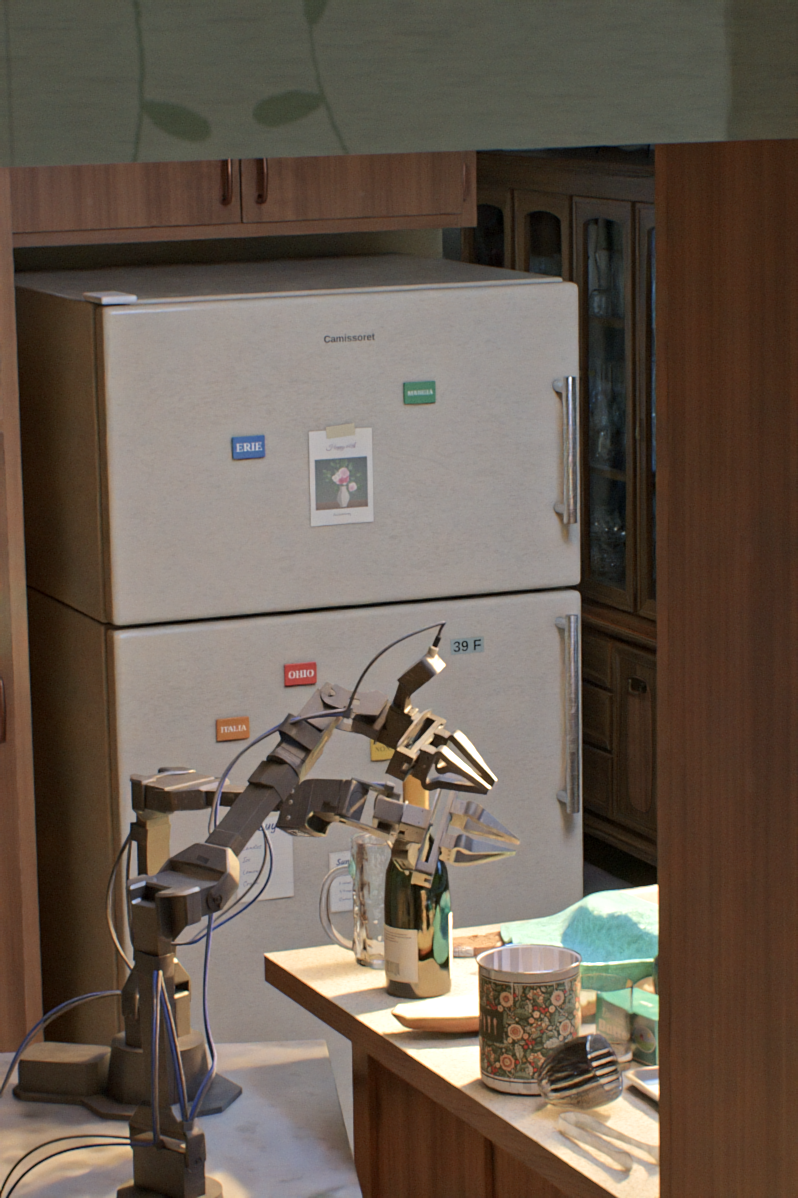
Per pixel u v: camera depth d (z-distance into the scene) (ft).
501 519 19.248
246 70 4.782
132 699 18.599
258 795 13.463
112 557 18.436
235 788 14.754
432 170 20.468
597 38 4.974
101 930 19.200
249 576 18.735
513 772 19.544
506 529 19.270
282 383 18.618
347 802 14.241
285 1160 14.545
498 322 19.038
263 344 18.539
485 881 19.594
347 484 18.851
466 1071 13.941
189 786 14.830
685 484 7.663
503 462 19.194
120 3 4.698
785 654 7.314
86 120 4.708
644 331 27.134
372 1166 15.759
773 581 7.333
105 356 18.232
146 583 18.517
